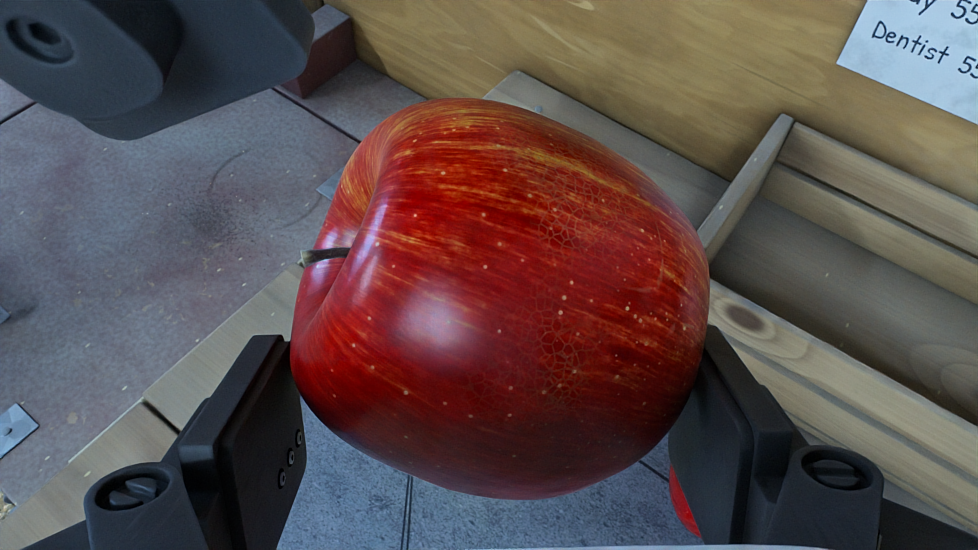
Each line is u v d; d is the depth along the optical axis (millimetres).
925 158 536
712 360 127
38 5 61
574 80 707
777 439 106
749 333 484
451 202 109
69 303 696
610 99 694
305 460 148
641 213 121
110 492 101
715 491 120
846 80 533
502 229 108
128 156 806
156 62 66
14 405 634
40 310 691
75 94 70
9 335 674
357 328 109
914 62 489
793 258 600
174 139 823
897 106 522
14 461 608
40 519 469
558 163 118
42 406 636
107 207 764
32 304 694
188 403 518
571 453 119
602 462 124
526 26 699
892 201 558
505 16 707
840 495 96
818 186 592
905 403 440
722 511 117
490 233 108
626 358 115
